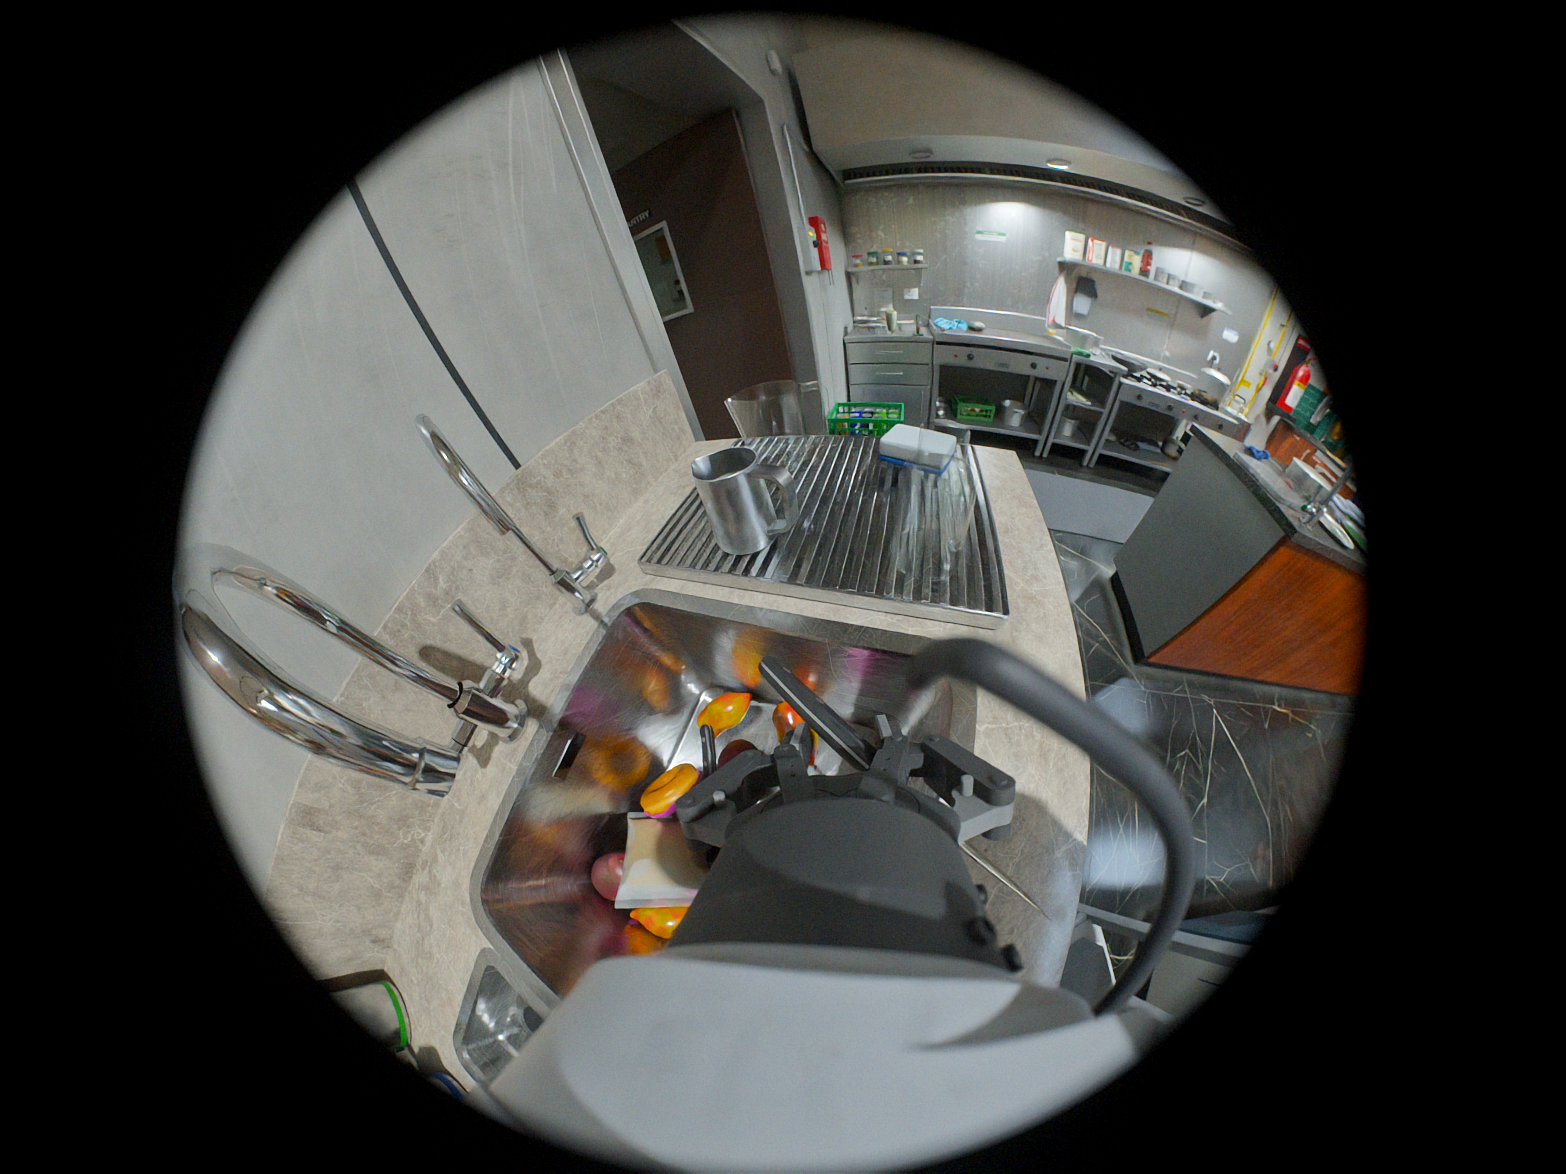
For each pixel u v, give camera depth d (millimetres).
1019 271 1208
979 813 82
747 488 271
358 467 141
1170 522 709
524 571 332
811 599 298
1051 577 254
